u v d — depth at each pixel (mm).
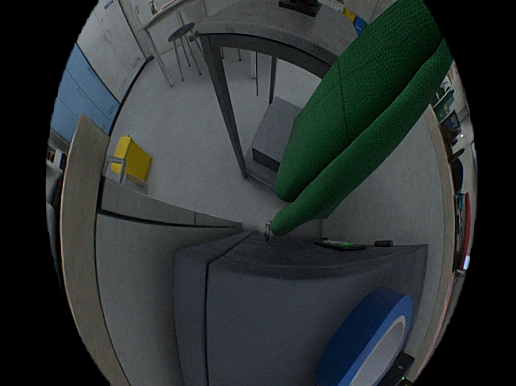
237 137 430
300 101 927
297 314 72
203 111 903
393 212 220
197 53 1146
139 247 66
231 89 952
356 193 424
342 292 74
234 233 481
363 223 359
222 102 277
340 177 99
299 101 927
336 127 90
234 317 71
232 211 741
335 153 106
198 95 949
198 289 75
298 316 72
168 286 100
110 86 641
